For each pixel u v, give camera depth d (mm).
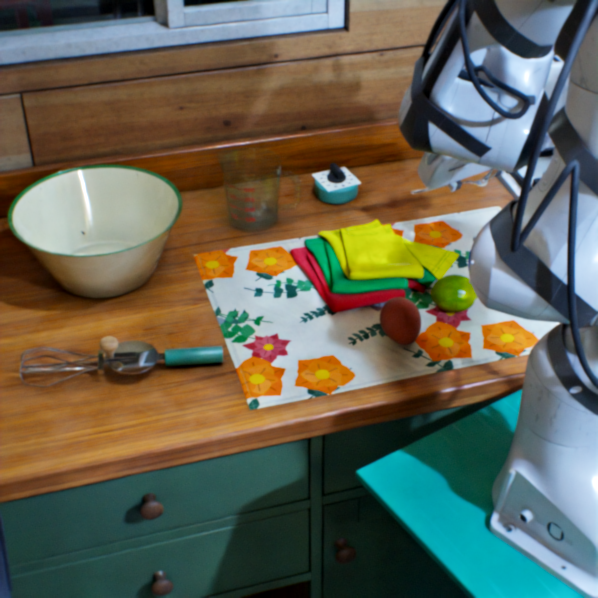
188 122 1821
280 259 1716
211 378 1486
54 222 1690
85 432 1397
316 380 1486
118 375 1487
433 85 1274
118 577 1529
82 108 1747
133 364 1470
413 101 1304
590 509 1156
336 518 1600
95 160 1796
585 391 1099
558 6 1105
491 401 1551
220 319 1590
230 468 1467
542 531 1208
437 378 1496
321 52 1820
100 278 1572
